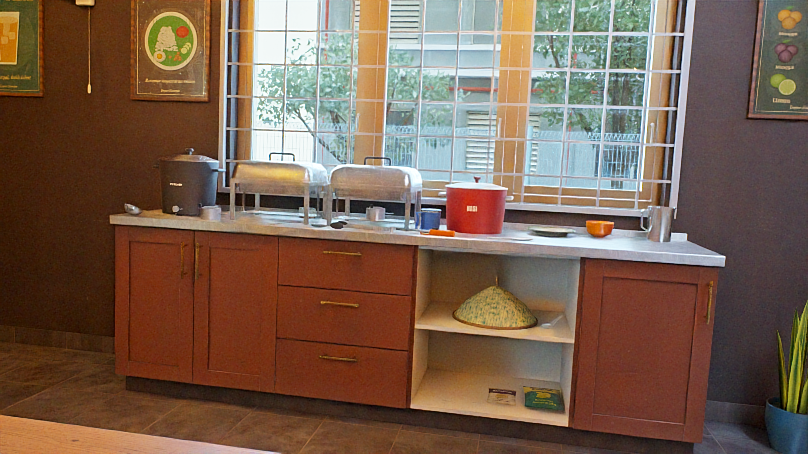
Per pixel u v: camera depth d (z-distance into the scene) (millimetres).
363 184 2719
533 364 3055
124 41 3333
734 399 2914
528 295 3031
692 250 2490
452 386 2907
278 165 2804
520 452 2519
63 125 3444
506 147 3092
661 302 2432
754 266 2849
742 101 2799
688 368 2434
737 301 2875
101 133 3405
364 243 2626
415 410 2721
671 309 2427
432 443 2563
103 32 3351
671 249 2491
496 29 2949
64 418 2638
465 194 2712
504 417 2599
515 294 3042
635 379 2475
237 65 3298
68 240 3500
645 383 2470
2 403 2762
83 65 3390
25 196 3527
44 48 3425
